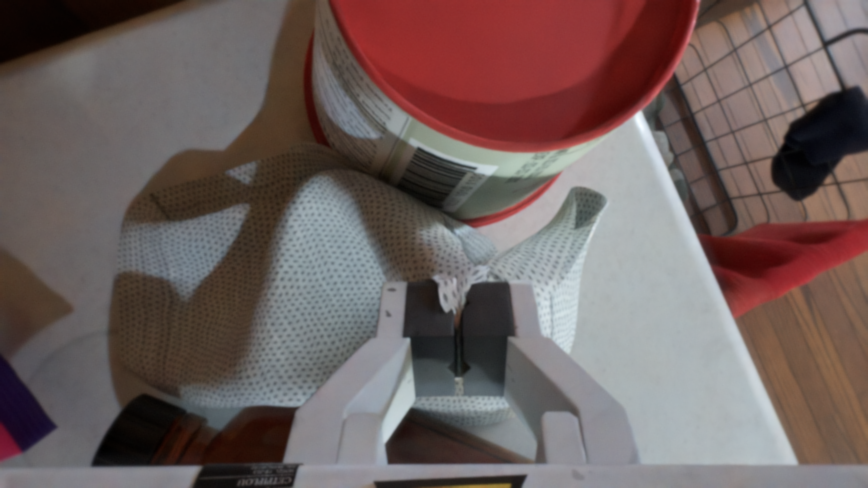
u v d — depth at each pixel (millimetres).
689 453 262
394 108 137
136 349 225
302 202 195
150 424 201
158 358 222
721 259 1076
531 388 105
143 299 229
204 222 221
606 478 76
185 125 237
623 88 147
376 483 76
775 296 886
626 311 261
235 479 77
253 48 242
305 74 230
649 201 265
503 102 143
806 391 1280
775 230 1127
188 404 232
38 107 229
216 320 226
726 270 948
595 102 146
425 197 198
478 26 143
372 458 87
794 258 918
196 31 239
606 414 92
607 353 259
